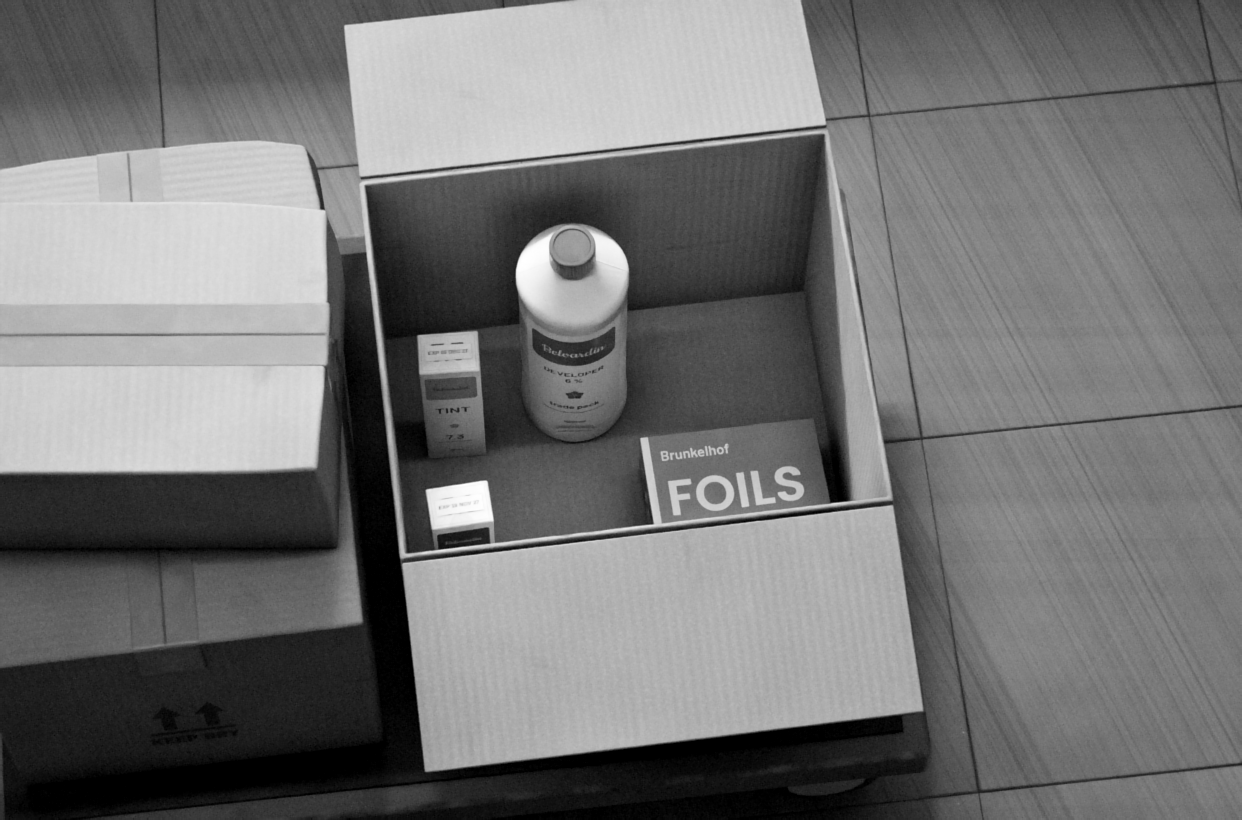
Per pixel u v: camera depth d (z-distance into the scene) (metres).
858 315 2.309
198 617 2.226
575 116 2.378
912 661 2.224
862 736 2.460
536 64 2.406
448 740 2.202
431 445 2.514
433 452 2.527
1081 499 2.719
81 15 2.902
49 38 2.892
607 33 2.422
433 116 2.381
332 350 2.195
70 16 2.901
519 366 2.570
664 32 2.421
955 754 2.629
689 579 2.234
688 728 2.209
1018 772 2.623
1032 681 2.654
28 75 2.877
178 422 2.142
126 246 2.194
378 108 2.386
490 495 2.525
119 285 2.182
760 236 2.501
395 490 2.253
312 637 2.236
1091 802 2.613
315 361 2.160
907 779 2.620
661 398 2.559
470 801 2.439
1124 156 2.850
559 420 2.509
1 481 2.137
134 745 2.386
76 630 2.221
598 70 2.402
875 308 2.789
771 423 2.485
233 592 2.233
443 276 2.494
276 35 2.894
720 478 2.466
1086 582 2.689
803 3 2.910
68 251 2.192
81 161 2.367
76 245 2.194
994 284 2.799
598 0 2.439
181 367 2.158
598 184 2.393
